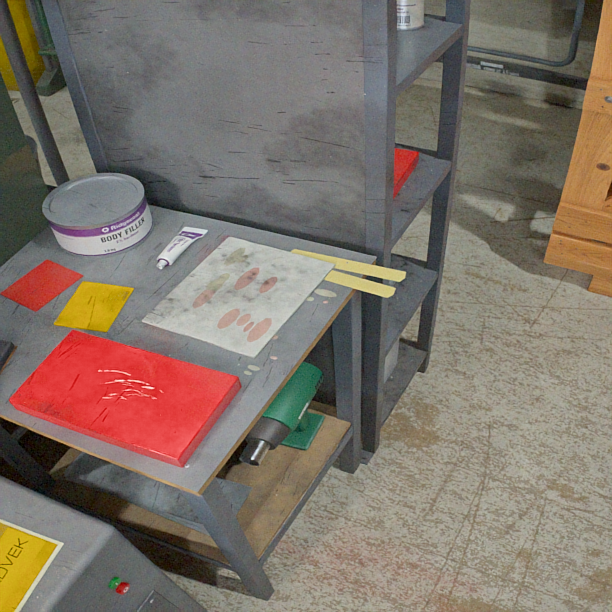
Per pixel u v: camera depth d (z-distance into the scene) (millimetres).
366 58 834
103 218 1082
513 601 1486
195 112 1035
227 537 1069
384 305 1272
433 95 3008
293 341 997
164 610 1108
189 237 1139
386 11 762
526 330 2054
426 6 2774
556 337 2031
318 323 1018
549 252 2080
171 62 962
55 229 1099
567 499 1667
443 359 1995
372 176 1007
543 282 2186
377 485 1729
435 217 1452
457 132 1260
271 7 819
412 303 1527
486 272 2225
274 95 949
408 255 2292
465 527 1634
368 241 1129
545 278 2198
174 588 1119
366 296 1252
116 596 923
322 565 1583
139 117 1089
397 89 902
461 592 1513
